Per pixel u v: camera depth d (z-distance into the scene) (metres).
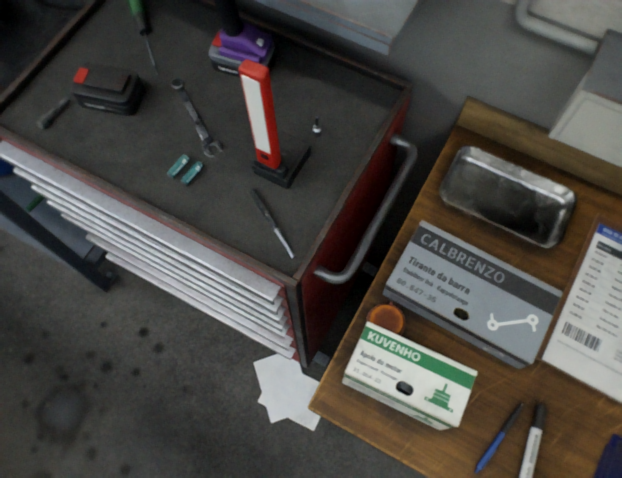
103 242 1.366
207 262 0.898
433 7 0.868
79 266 1.668
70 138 0.963
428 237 0.908
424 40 0.938
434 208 0.998
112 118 0.979
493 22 0.835
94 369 1.776
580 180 1.019
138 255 1.204
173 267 1.118
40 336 1.819
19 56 1.204
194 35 1.053
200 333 1.821
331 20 0.650
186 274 1.112
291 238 0.886
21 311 1.853
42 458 1.672
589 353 0.889
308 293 0.980
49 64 1.027
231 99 0.994
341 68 1.020
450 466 0.828
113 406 1.730
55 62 1.029
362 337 0.786
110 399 1.739
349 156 0.945
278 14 1.072
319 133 0.951
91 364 1.782
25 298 1.871
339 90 1.000
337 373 0.883
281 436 1.693
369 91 0.999
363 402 0.865
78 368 1.778
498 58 0.890
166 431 1.700
